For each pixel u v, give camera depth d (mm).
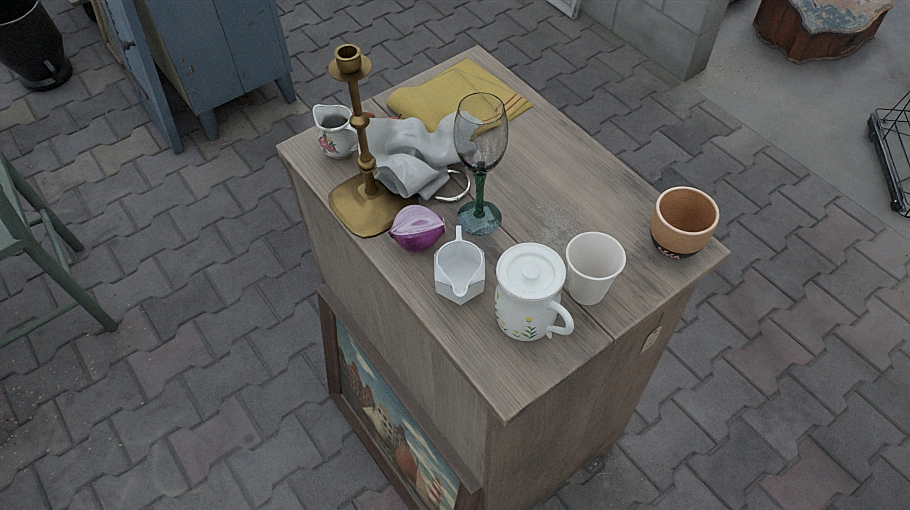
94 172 2275
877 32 2651
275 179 2245
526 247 890
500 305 895
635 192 1095
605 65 2561
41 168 2290
